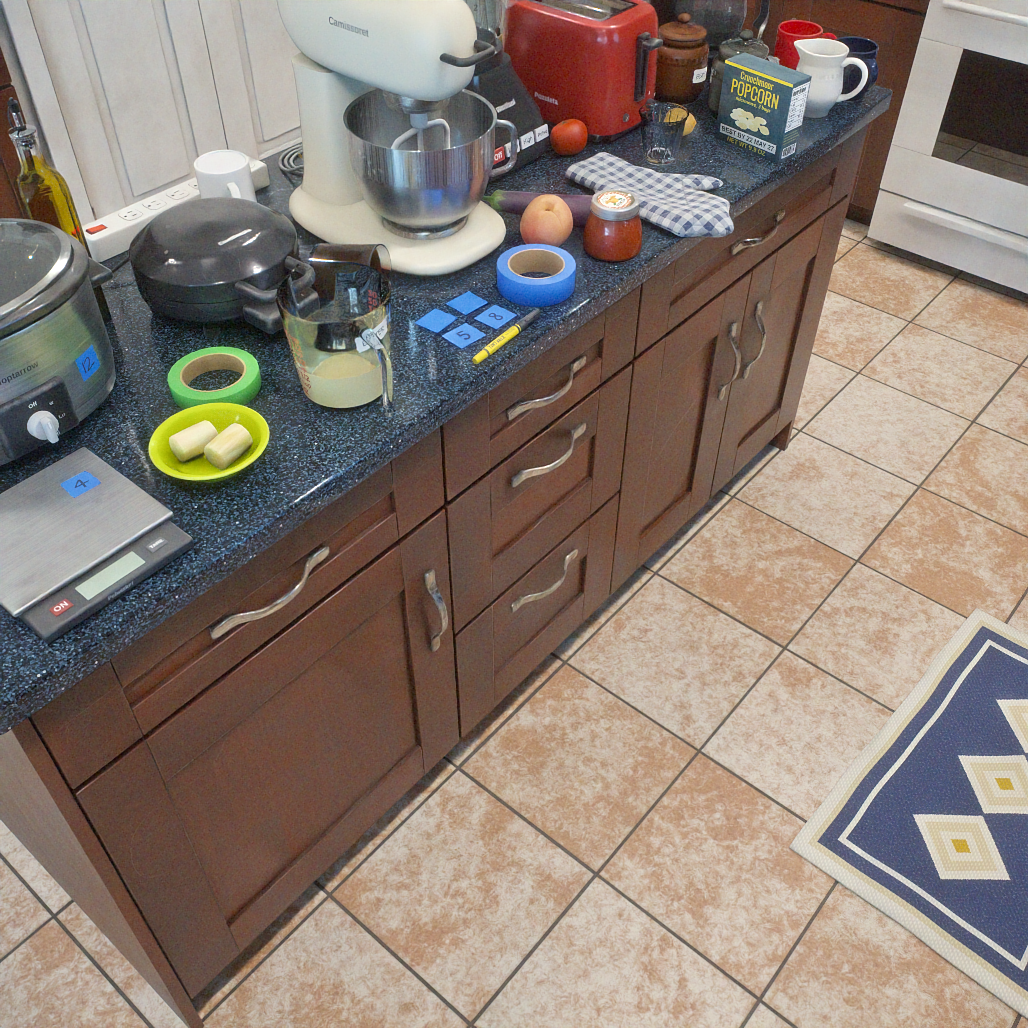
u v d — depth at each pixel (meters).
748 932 1.732
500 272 1.436
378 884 1.790
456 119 1.526
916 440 2.649
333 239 1.525
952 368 2.871
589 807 1.898
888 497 2.496
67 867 1.470
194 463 1.185
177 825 1.309
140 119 2.909
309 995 1.656
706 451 2.171
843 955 1.705
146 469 1.193
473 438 1.429
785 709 2.054
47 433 1.153
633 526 2.046
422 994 1.658
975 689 2.083
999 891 1.780
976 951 1.702
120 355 1.353
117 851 1.237
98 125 2.817
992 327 3.016
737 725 2.026
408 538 1.420
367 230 1.515
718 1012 1.640
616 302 1.567
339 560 1.316
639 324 1.660
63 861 1.459
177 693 1.188
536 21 1.736
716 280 1.812
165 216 1.393
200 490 1.168
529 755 1.976
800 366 2.394
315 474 1.188
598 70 1.713
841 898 1.775
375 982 1.671
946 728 2.016
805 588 2.284
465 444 1.420
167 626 1.121
